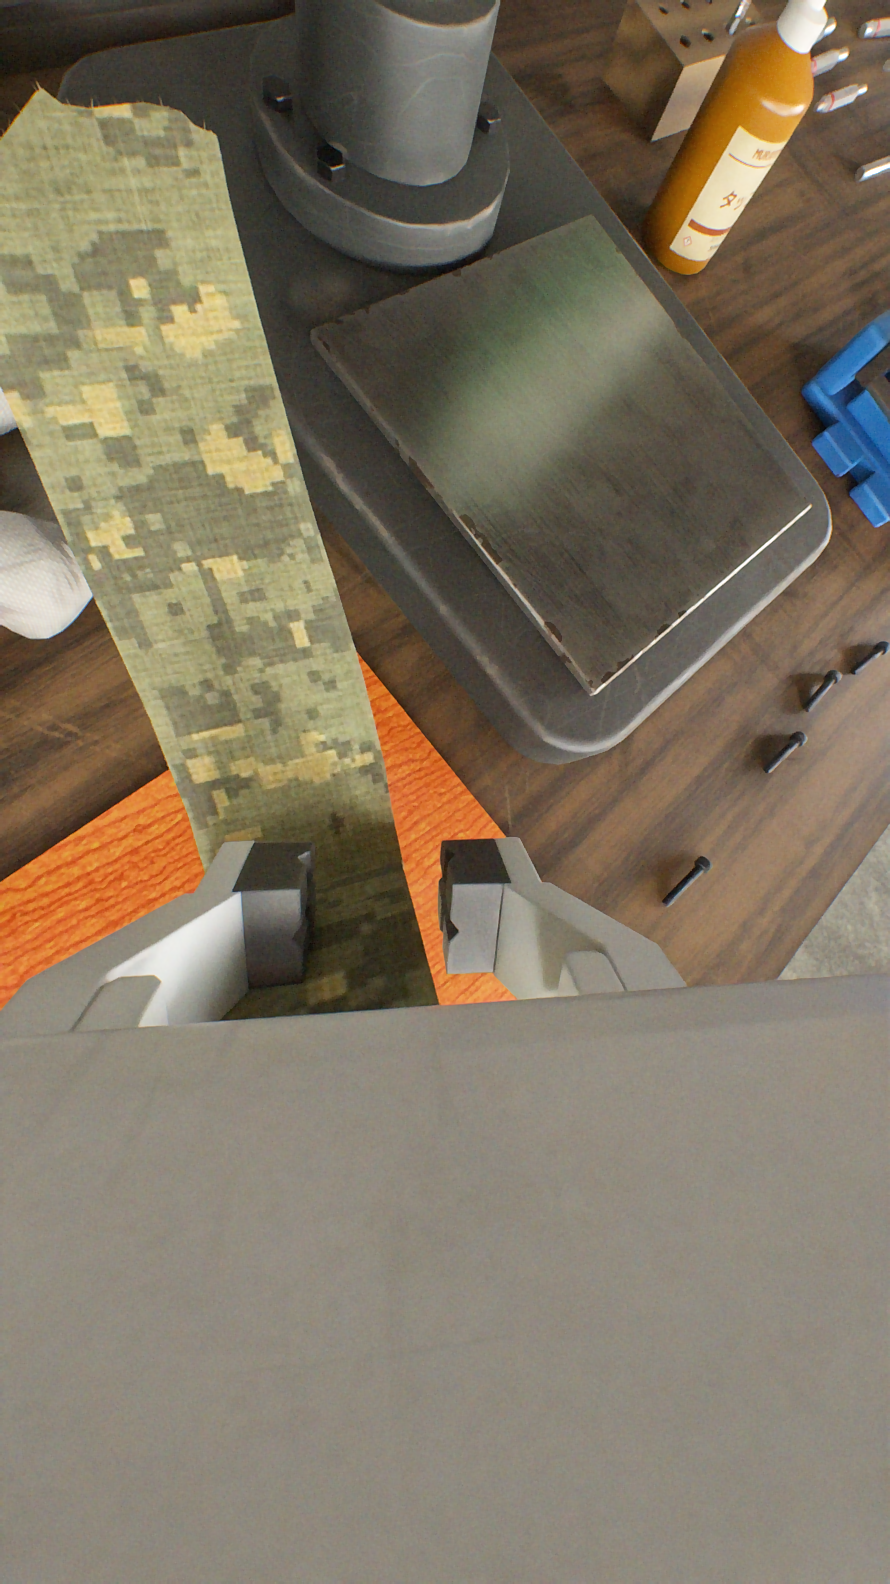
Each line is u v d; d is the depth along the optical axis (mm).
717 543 308
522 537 271
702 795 345
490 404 281
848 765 385
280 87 251
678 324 344
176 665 118
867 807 383
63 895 237
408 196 268
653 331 324
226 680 122
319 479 273
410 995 78
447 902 86
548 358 297
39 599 220
